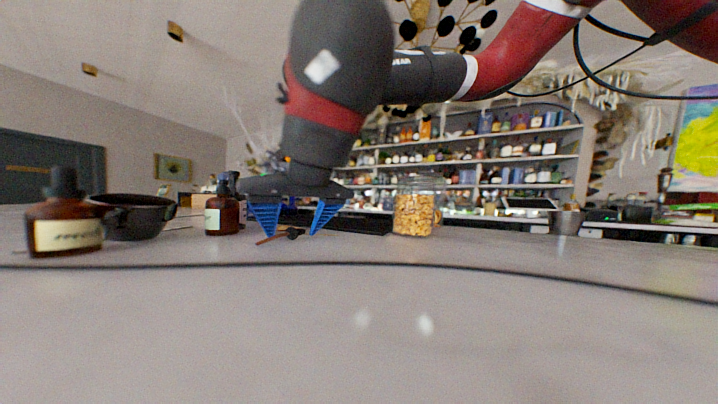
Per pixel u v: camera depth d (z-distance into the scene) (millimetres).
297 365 67
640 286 154
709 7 194
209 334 81
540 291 137
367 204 2278
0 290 109
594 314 109
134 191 2871
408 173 2345
